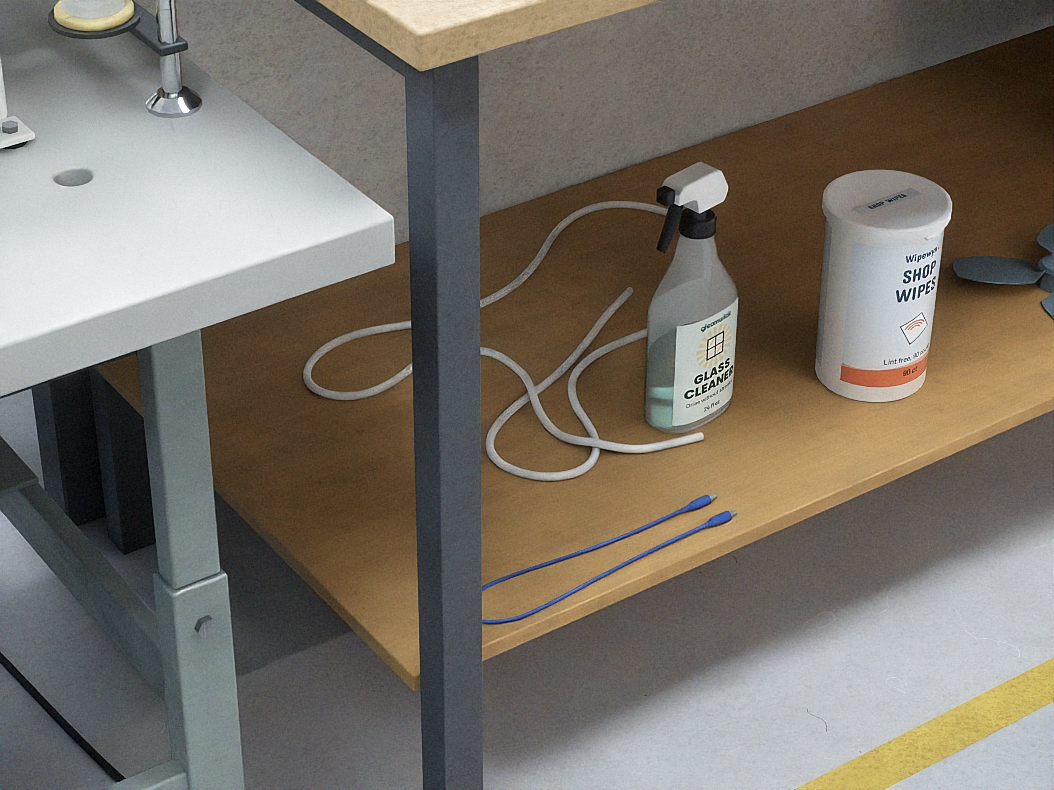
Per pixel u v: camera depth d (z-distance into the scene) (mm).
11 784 2338
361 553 2237
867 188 2407
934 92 3034
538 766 2363
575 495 2315
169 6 1823
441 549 1964
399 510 2293
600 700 2445
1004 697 2452
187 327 1671
